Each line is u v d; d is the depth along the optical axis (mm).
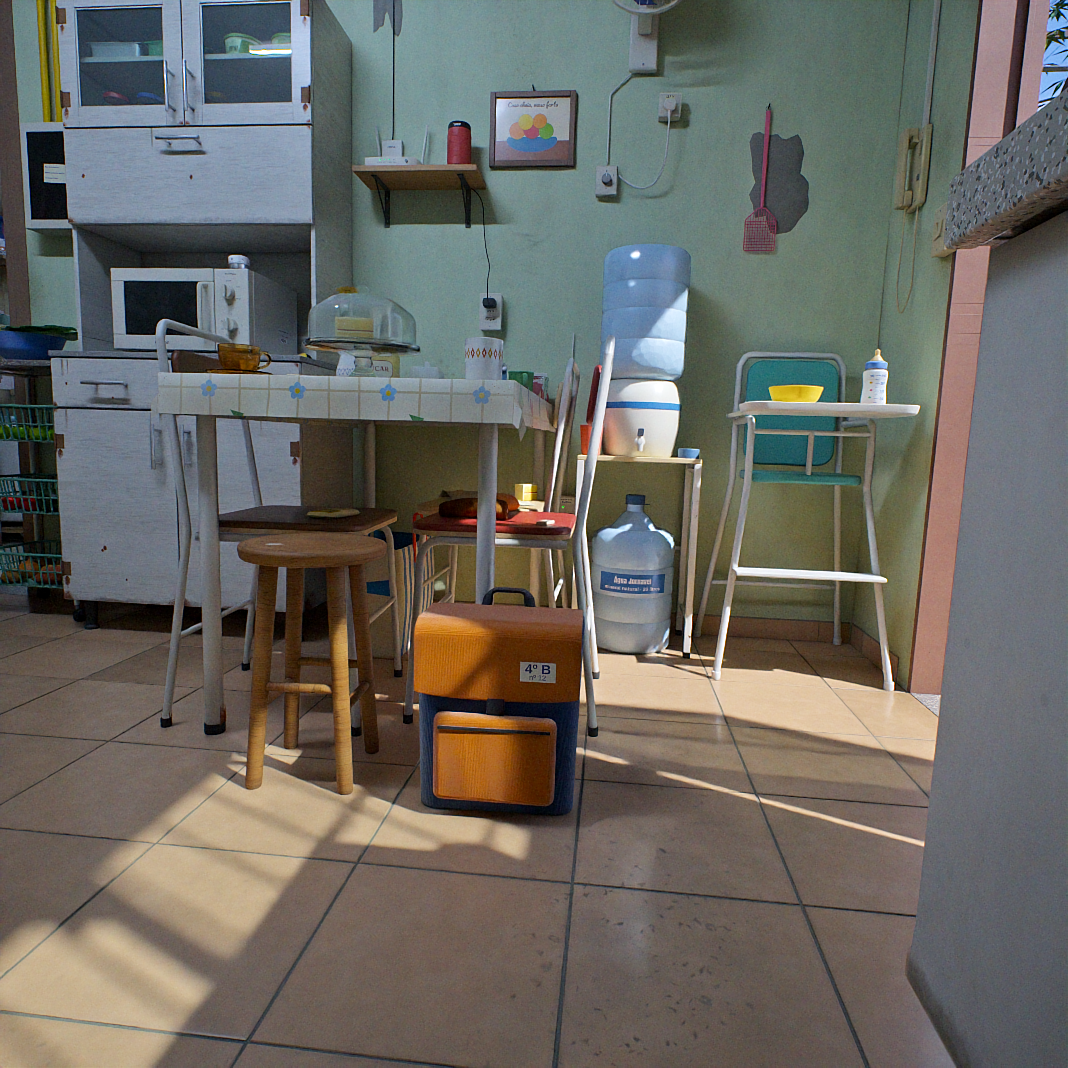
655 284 2064
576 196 2330
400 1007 807
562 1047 760
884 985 864
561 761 1216
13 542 3976
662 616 2220
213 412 1379
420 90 2341
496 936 928
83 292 2248
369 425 2406
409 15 2315
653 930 950
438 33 2312
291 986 833
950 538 1867
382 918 956
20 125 2403
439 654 1189
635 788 1341
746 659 2194
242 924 935
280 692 1366
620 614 2193
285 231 2192
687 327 2168
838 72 2200
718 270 2312
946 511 1860
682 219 2303
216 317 2120
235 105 2088
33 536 2694
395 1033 771
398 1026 781
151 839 1123
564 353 2398
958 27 1828
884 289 2255
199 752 1435
